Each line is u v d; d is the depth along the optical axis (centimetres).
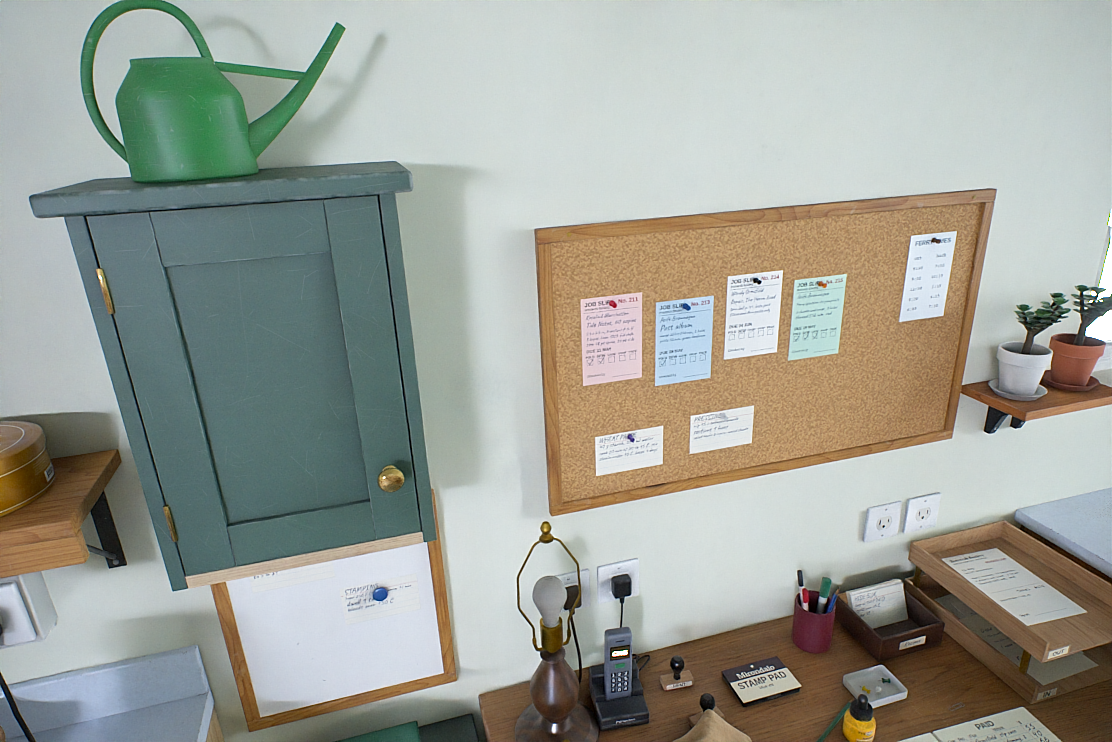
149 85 73.9
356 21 90.6
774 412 129.0
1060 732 119.9
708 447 127.4
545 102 100.6
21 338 91.9
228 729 120.7
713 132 109.2
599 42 99.9
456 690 131.8
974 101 120.5
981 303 136.2
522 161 102.4
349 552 94.5
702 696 122.5
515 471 119.6
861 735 118.1
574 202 106.7
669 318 116.2
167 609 110.3
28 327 91.7
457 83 96.4
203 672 114.4
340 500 92.3
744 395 125.8
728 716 125.9
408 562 117.9
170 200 72.8
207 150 77.0
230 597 110.9
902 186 122.2
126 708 112.0
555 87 100.3
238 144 79.3
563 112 101.7
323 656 119.4
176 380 80.7
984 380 143.3
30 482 85.7
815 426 132.8
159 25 84.9
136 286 76.2
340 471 90.9
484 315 108.7
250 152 81.1
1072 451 158.4
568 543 127.7
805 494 140.0
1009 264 134.9
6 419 94.7
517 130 100.8
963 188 125.9
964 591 136.9
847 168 117.9
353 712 126.9
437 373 109.7
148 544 105.9
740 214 112.8
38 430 89.3
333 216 79.5
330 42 81.5
